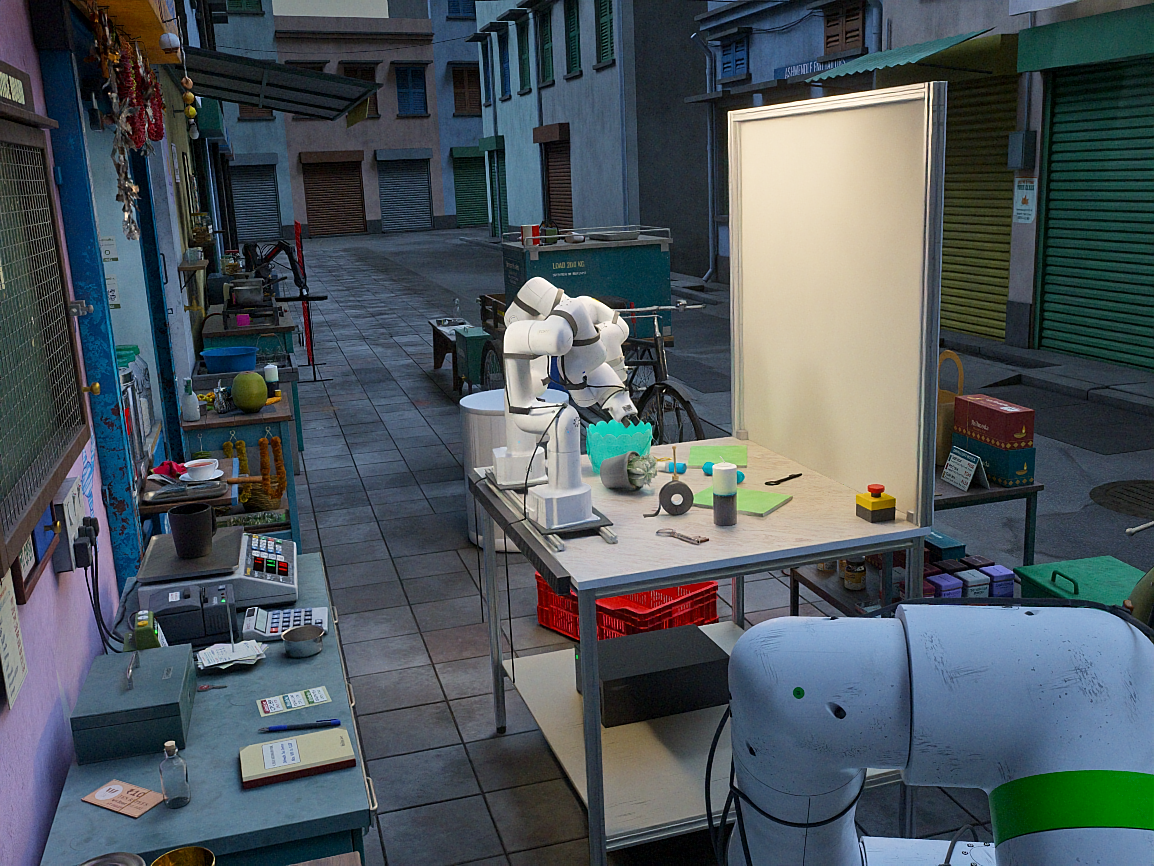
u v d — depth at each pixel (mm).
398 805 3079
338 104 7940
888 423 2714
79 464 2454
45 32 2470
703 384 8768
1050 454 6314
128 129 2724
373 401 8704
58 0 2464
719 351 10293
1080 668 712
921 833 2843
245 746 1831
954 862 1035
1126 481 5718
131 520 2776
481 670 3895
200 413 4755
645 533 2630
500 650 3390
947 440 3476
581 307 2595
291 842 1649
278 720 1944
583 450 6890
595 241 6044
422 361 10492
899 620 778
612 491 2985
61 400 2173
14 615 1673
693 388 8639
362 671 3930
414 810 3051
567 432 2599
